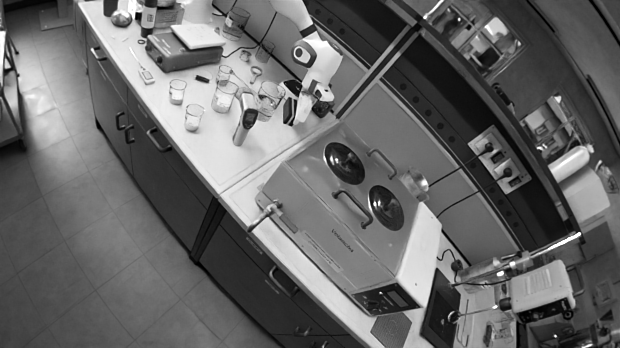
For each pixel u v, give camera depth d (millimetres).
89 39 822
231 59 993
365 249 507
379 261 507
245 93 670
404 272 511
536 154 635
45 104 1185
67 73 1389
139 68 702
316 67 756
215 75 879
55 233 925
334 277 621
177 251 1263
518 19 2658
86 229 1038
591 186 584
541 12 2066
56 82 1301
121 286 1003
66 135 1198
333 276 621
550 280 460
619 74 1220
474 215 968
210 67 891
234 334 1165
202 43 776
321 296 603
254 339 1200
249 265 812
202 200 775
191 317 1107
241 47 1080
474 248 1033
